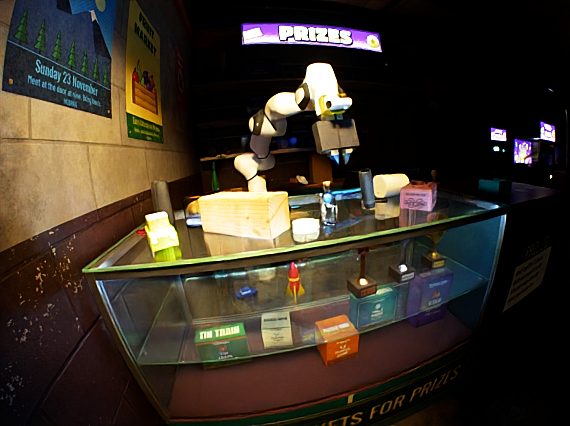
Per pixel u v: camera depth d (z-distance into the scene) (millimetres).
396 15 2020
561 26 1101
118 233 596
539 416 467
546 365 691
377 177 822
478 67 2490
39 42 229
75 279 372
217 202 540
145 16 725
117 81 588
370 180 646
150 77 878
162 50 1012
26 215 255
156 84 963
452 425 648
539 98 2943
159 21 908
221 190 2162
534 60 2155
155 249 449
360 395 624
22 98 225
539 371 685
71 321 327
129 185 698
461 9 1465
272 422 578
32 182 273
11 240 216
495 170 2289
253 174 1356
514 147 2457
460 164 2733
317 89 663
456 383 777
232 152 2102
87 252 433
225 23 1845
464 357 721
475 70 2490
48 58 268
